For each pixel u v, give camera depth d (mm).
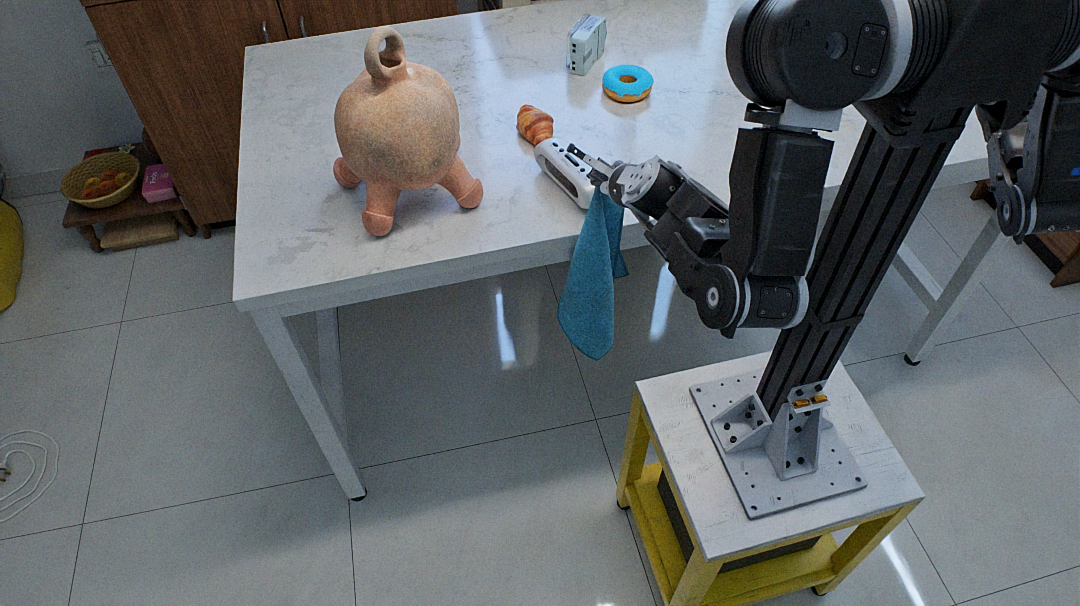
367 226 1040
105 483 1582
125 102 2106
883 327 1846
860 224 738
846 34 522
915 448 1612
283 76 1368
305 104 1303
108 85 2053
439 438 1651
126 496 1560
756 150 573
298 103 1306
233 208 2019
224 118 1799
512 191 1131
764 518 1025
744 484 1050
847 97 539
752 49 555
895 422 1658
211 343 1844
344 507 1541
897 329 1841
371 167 999
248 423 1683
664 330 1851
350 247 1054
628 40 1436
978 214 2128
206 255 2058
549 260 1109
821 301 855
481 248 1048
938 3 532
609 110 1274
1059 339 1810
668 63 1376
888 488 1051
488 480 1579
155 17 1567
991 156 787
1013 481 1552
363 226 1083
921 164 672
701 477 1070
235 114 1798
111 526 1514
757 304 603
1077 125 652
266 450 1635
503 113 1273
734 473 1062
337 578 1439
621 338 1836
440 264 1040
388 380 1760
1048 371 1745
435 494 1559
